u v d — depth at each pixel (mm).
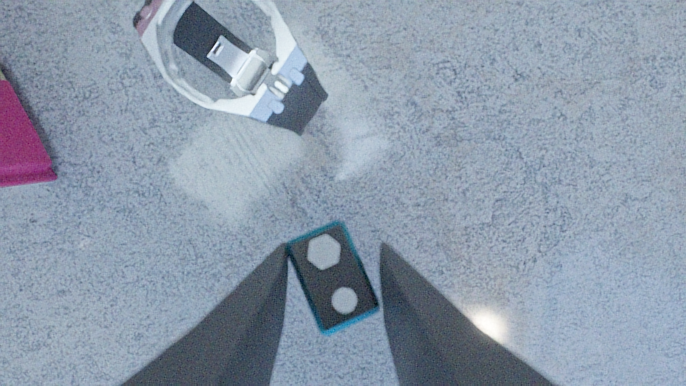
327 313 91
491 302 220
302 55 134
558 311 223
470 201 210
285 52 131
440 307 71
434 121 203
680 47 202
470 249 215
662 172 212
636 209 215
